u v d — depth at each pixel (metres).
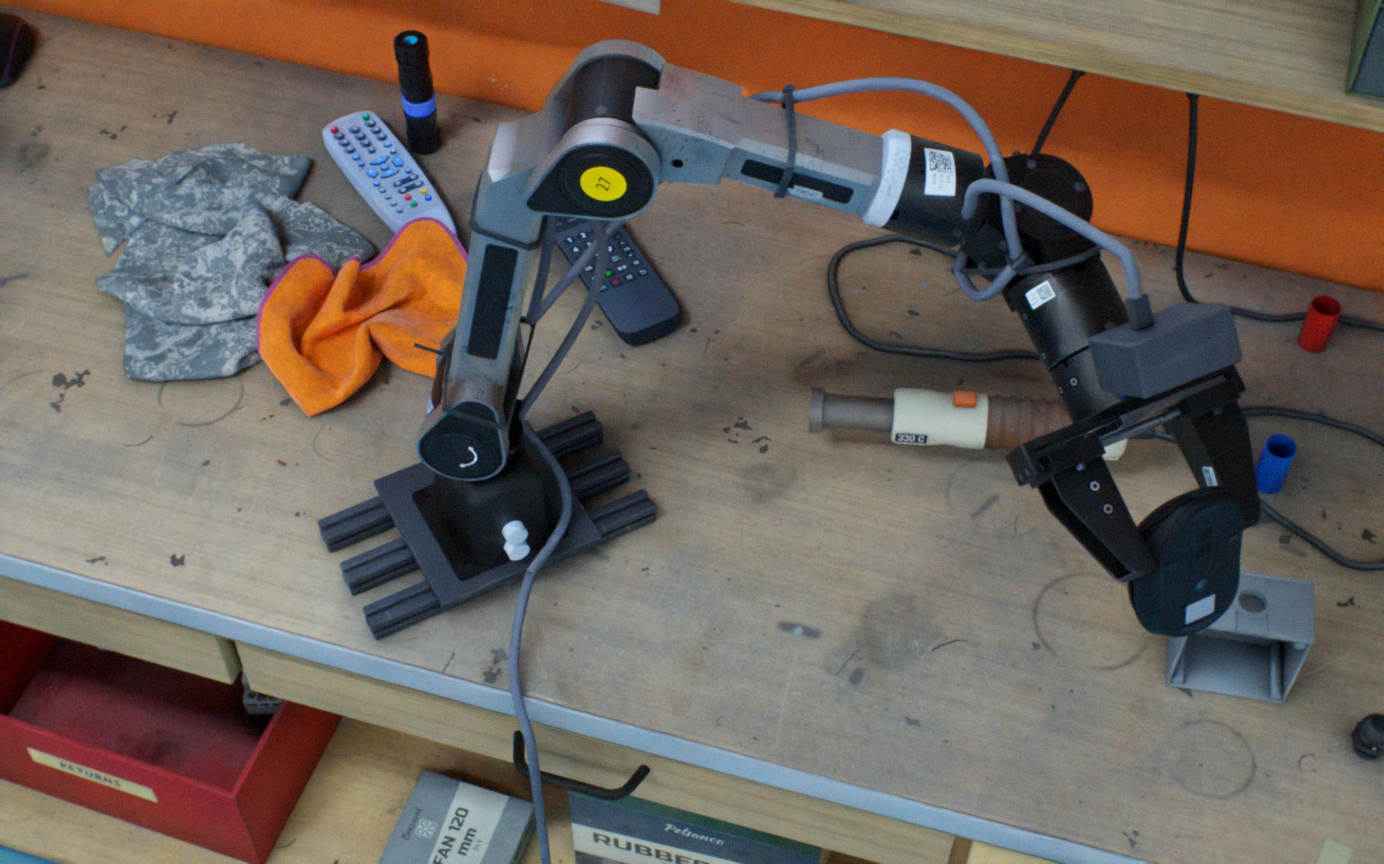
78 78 1.763
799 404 1.516
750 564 1.418
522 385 1.528
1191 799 1.296
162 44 1.794
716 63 1.642
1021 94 1.569
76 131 1.717
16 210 1.653
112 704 2.141
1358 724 1.303
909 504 1.454
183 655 1.500
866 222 1.117
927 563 1.419
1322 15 1.326
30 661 2.146
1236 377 1.117
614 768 1.428
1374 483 1.468
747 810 1.417
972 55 1.553
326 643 1.375
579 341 1.558
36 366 1.539
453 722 1.449
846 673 1.359
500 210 1.133
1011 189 1.050
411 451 1.485
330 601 1.396
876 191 1.099
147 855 2.028
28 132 1.716
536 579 1.409
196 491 1.459
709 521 1.443
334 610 1.391
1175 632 1.108
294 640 1.382
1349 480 1.470
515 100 1.748
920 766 1.312
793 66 1.619
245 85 1.756
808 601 1.398
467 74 1.741
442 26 1.704
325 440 1.491
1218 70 1.288
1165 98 1.528
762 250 1.624
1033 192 1.101
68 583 1.422
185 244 1.623
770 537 1.434
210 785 1.892
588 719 1.341
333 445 1.488
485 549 1.362
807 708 1.341
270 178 1.657
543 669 1.360
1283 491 1.463
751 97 1.204
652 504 1.428
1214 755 1.317
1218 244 1.629
